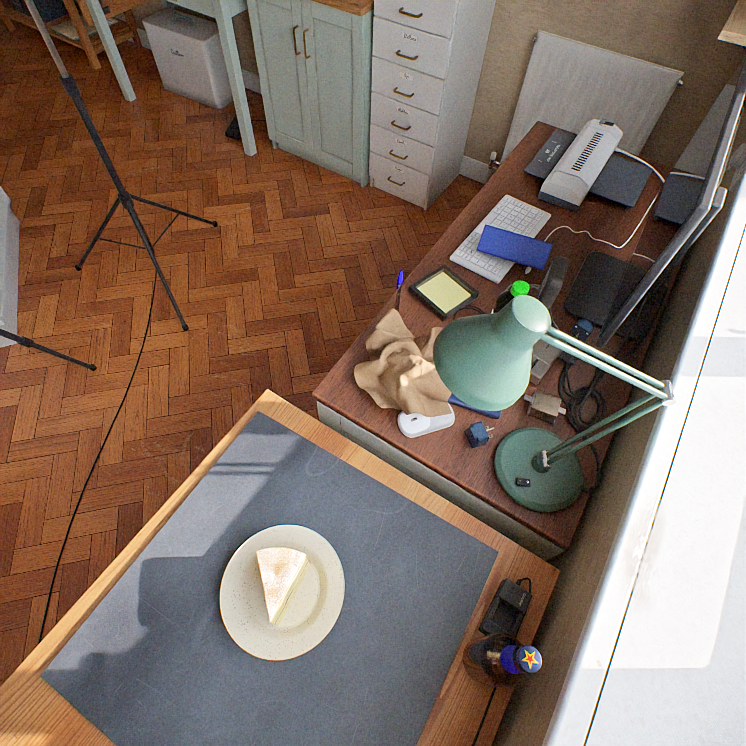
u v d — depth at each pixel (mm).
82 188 2380
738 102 751
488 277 1105
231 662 685
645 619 528
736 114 732
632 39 1736
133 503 1542
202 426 1696
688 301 999
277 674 679
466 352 535
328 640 703
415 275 1115
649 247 822
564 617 705
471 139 2366
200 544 771
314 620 703
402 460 923
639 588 545
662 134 1897
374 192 2428
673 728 475
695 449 641
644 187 1321
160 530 781
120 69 2674
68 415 1704
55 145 2565
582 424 916
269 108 2382
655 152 1957
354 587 743
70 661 680
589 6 1736
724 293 803
